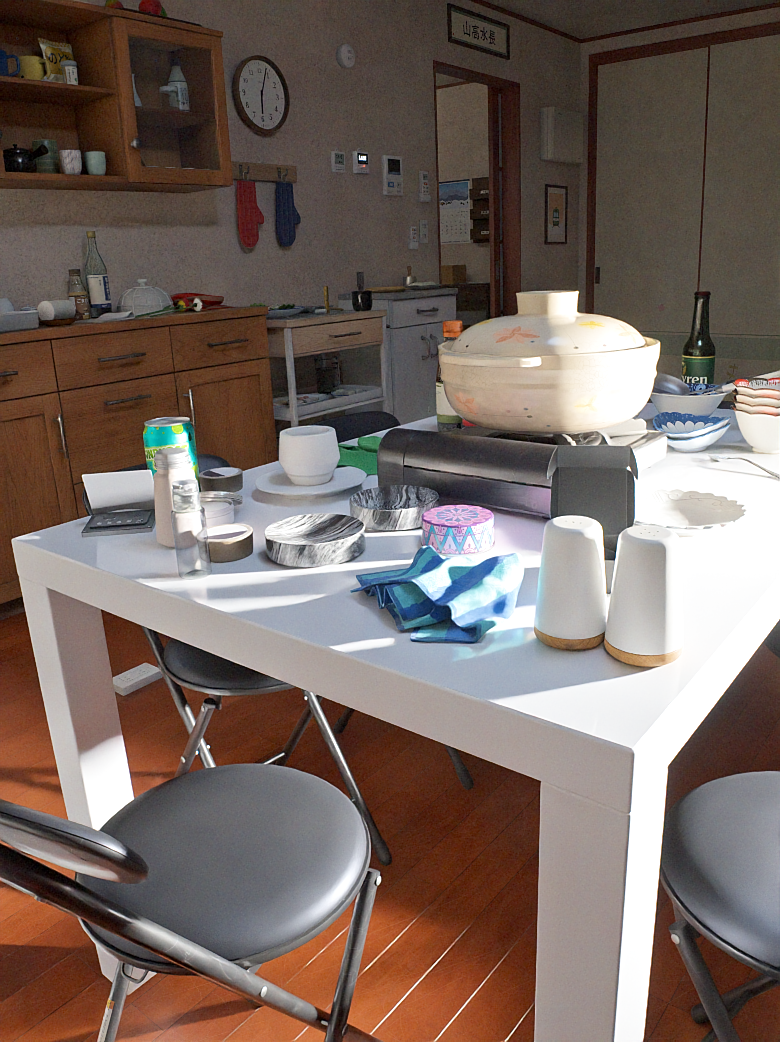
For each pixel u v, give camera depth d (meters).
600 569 0.643
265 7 3.347
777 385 1.276
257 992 0.709
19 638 2.384
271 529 0.908
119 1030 1.118
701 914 0.730
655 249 5.507
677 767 1.655
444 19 4.260
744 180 5.013
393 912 1.317
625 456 0.819
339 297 3.936
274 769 0.957
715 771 1.635
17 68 2.415
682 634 0.628
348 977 0.818
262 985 0.716
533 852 1.438
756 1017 1.092
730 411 1.580
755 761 1.659
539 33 4.991
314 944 1.259
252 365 3.085
